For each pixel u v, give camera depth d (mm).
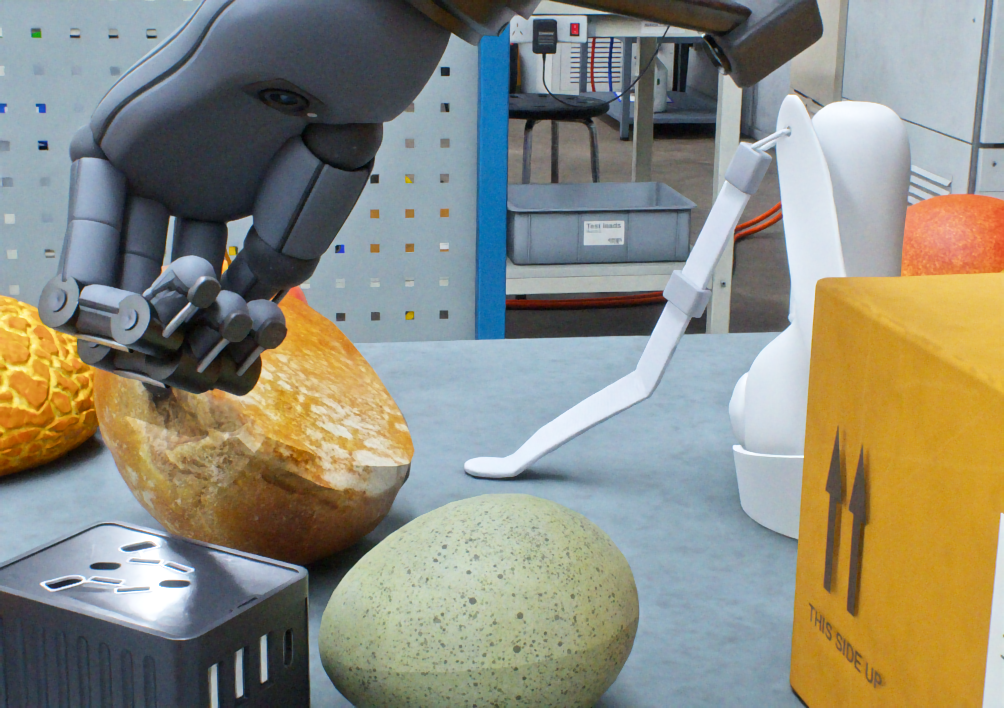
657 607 496
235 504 481
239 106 389
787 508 548
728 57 410
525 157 4040
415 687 388
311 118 392
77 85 1768
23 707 373
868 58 3482
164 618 355
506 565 391
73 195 396
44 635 364
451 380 715
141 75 384
